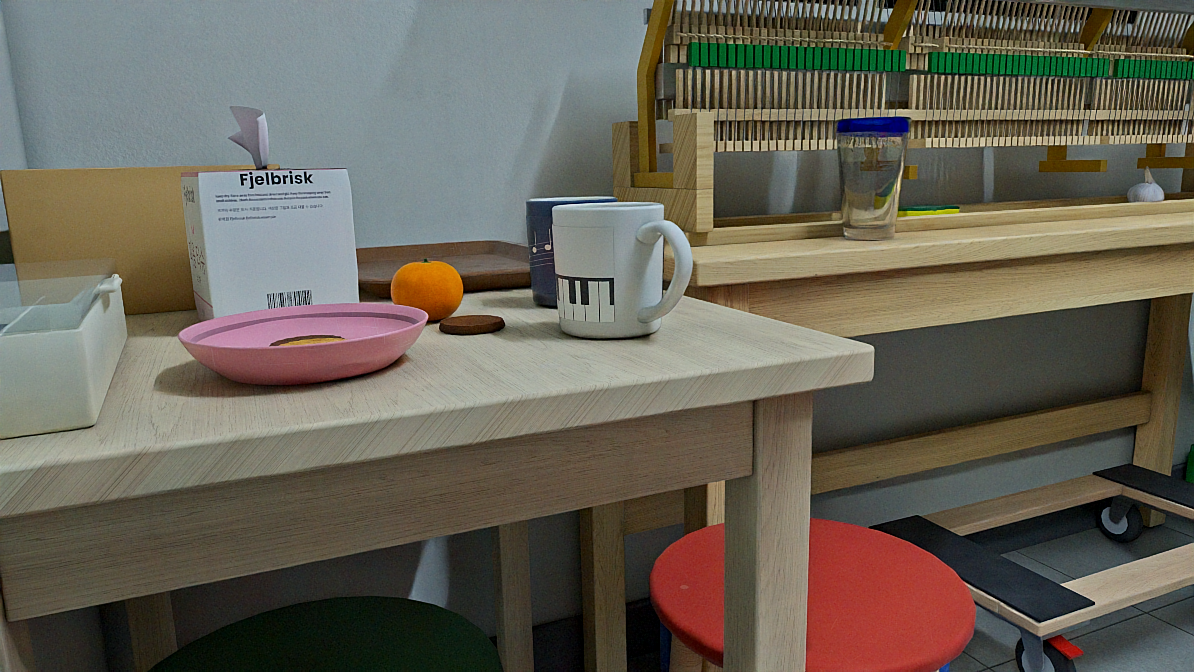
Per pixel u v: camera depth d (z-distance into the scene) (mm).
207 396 470
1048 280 1134
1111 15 1342
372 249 1110
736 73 1136
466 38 1169
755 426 565
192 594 1154
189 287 768
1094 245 1132
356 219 1153
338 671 672
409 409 434
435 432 438
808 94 1163
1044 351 1762
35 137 990
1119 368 1871
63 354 404
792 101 1154
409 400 451
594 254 577
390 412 430
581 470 518
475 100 1190
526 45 1205
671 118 1085
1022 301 1121
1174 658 1418
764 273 924
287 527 452
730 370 507
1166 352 1818
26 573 405
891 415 1619
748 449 567
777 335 595
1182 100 1481
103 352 480
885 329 1033
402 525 478
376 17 1117
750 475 577
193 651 705
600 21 1243
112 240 737
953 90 1267
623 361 528
